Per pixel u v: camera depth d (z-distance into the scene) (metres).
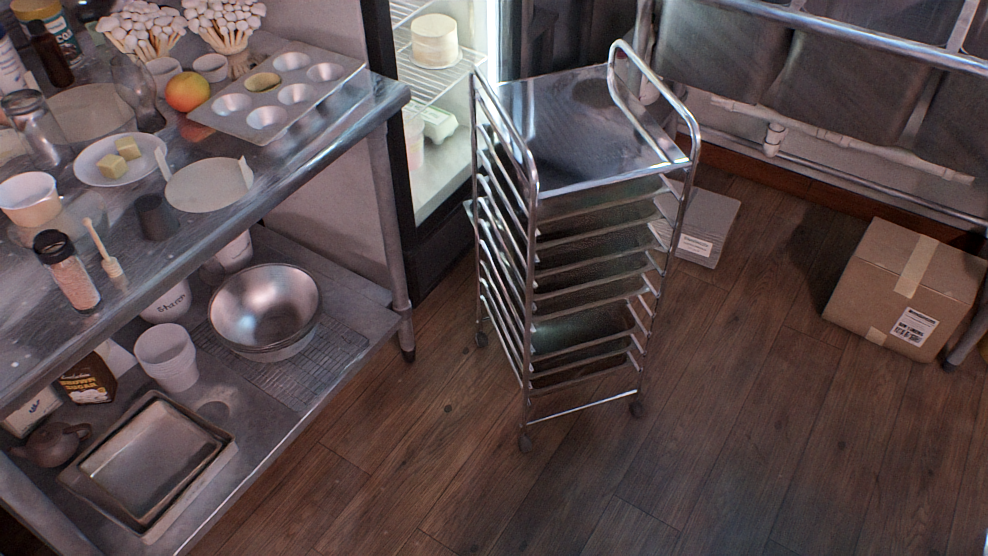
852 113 1.753
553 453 1.891
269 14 1.669
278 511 1.782
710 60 1.868
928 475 1.849
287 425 1.672
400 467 1.863
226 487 1.567
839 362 2.089
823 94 1.762
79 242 1.138
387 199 1.631
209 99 1.345
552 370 1.759
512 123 1.318
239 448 1.631
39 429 1.577
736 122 2.540
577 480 1.839
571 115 1.459
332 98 1.409
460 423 1.952
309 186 2.048
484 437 1.923
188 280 1.980
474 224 1.797
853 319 2.133
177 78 1.334
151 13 1.439
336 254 2.210
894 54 1.566
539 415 1.969
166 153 1.291
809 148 2.451
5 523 1.761
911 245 2.032
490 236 1.764
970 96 1.584
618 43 1.526
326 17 1.570
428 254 2.108
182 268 1.119
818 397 2.008
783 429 1.940
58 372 1.001
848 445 1.907
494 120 1.455
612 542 1.730
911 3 1.916
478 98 1.535
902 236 2.057
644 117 1.454
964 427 1.944
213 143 1.311
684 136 2.680
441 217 2.067
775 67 1.878
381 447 1.902
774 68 1.871
